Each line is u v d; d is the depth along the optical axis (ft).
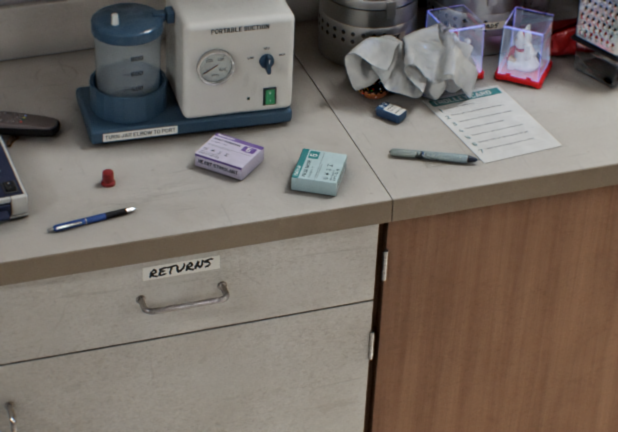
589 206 8.908
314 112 9.025
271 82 8.717
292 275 8.484
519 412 9.603
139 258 8.026
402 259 8.669
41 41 9.379
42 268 7.869
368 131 8.885
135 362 8.453
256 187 8.395
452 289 8.901
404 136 8.858
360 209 8.313
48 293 8.041
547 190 8.657
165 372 8.554
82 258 7.915
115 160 8.551
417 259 8.704
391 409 9.239
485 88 9.310
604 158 8.761
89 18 9.403
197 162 8.511
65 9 9.320
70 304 8.120
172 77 8.861
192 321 8.431
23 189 8.062
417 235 8.615
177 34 8.577
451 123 8.979
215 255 8.253
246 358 8.684
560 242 8.979
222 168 8.451
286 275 8.471
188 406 8.732
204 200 8.280
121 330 8.312
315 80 9.314
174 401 8.681
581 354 9.514
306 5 9.835
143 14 8.578
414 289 8.810
